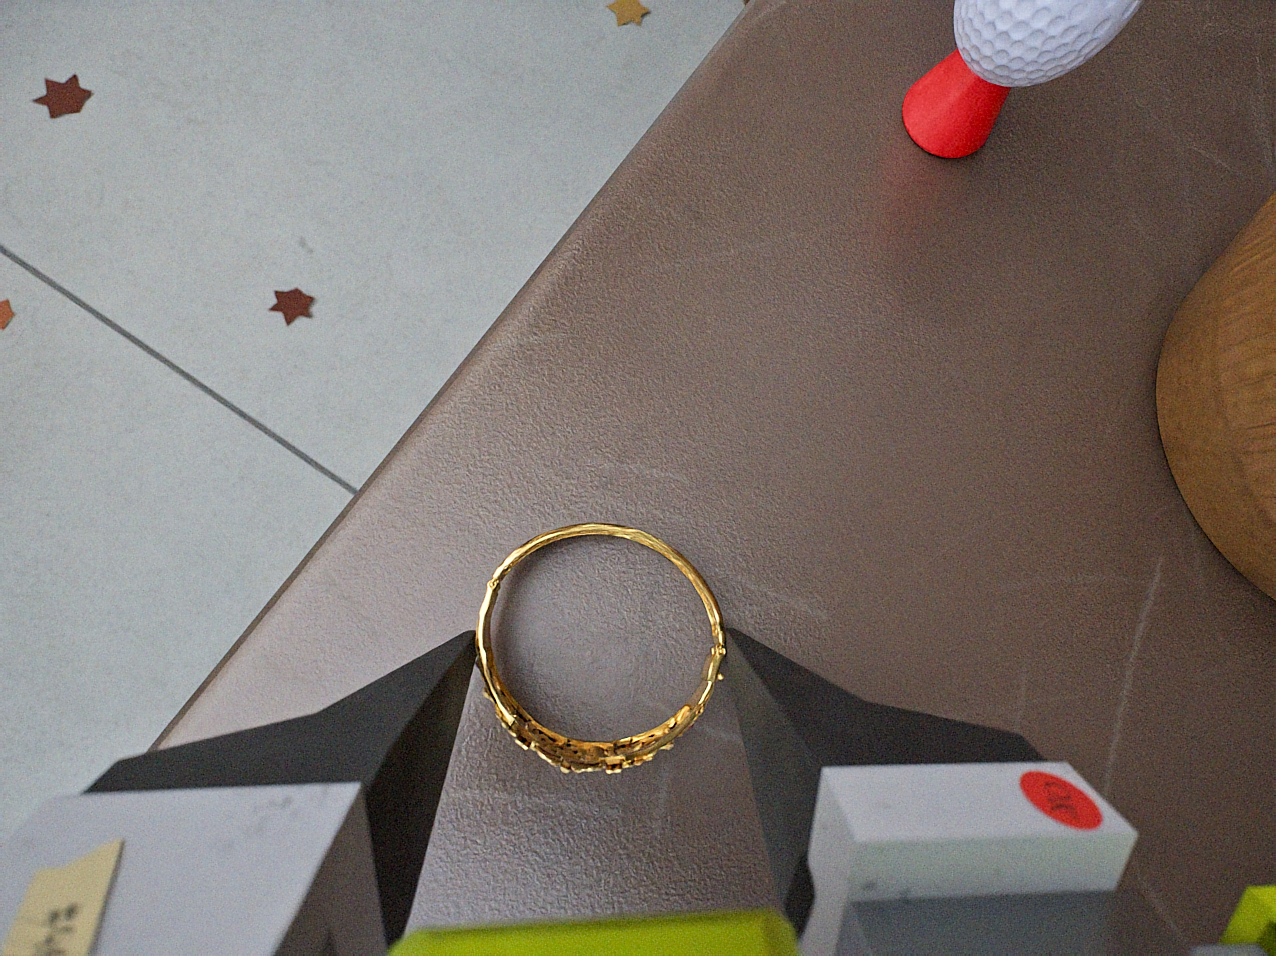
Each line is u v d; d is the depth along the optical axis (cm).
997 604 15.4
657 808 13.8
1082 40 13.0
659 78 98.9
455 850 13.3
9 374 81.6
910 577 15.3
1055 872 7.0
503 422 15.0
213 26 93.1
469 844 13.3
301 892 5.8
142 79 90.6
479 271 90.2
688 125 17.0
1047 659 15.2
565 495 14.8
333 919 6.5
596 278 15.9
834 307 16.4
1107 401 16.7
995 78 14.5
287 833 6.4
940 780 7.5
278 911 5.6
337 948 6.6
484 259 90.6
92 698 75.7
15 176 86.3
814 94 17.6
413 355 87.1
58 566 78.0
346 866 6.8
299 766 7.6
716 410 15.6
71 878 5.9
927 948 6.4
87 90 89.2
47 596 77.3
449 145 93.4
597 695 14.1
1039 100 18.2
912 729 8.8
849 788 7.3
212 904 5.7
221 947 5.3
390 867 8.1
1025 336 16.8
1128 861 14.6
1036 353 16.7
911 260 16.9
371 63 94.6
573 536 14.6
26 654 75.9
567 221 93.0
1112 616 15.6
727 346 15.9
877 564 15.3
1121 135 18.3
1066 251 17.4
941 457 15.9
